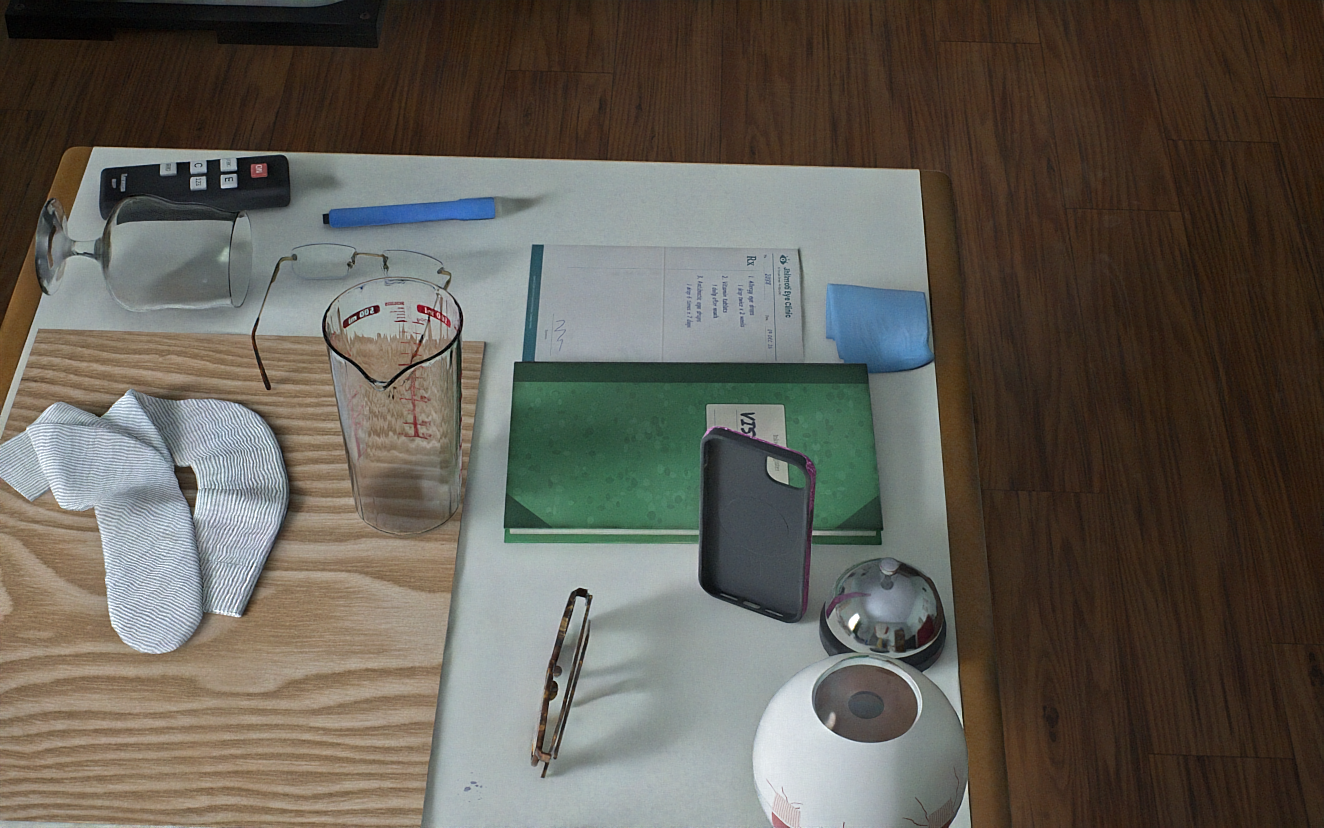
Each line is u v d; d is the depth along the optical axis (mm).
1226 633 2589
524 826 1459
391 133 3247
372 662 1551
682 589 1605
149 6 3397
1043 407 2853
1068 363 2912
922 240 1884
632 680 1545
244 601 1585
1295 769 2452
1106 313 2982
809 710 1285
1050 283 3024
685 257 1863
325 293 1829
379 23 3404
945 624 1570
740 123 3271
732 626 1581
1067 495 2743
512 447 1682
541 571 1616
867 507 1641
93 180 1931
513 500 1643
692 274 1848
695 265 1856
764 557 1563
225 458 1674
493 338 1792
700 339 1792
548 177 1940
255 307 1816
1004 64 3381
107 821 1455
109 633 1568
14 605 1585
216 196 1888
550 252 1866
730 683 1544
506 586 1606
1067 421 2835
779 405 1717
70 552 1621
